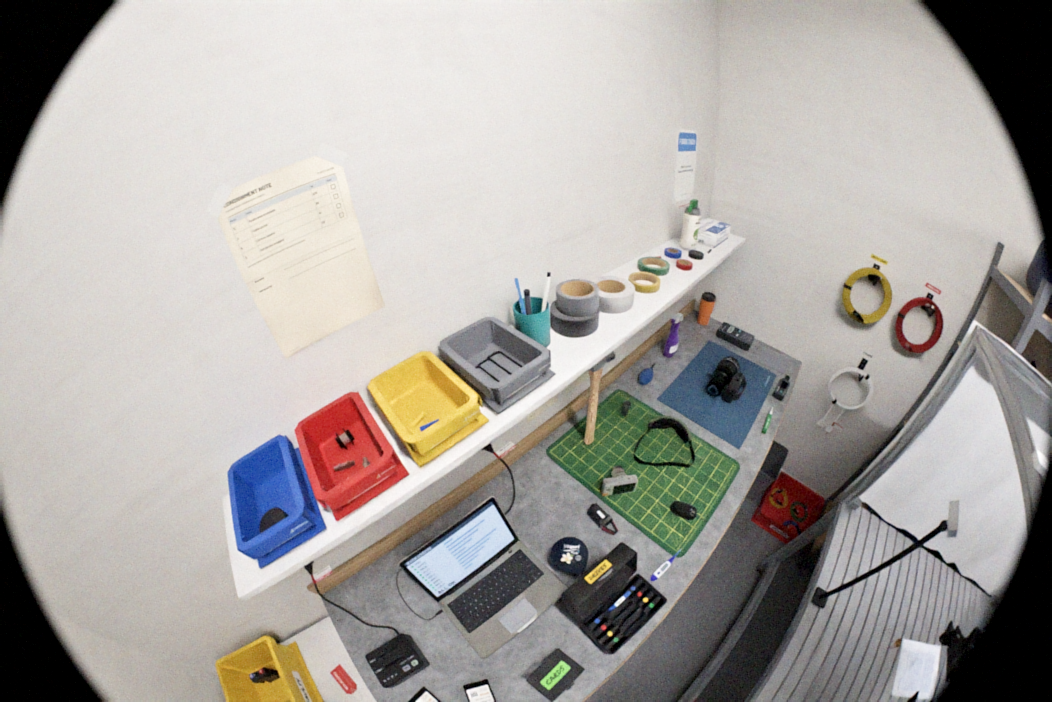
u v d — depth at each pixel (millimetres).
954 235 483
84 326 209
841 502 839
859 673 349
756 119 984
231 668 526
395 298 599
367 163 444
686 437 1064
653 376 1398
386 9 310
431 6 345
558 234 809
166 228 272
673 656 1104
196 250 320
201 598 479
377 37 333
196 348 371
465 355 739
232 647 588
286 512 458
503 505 1013
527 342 662
